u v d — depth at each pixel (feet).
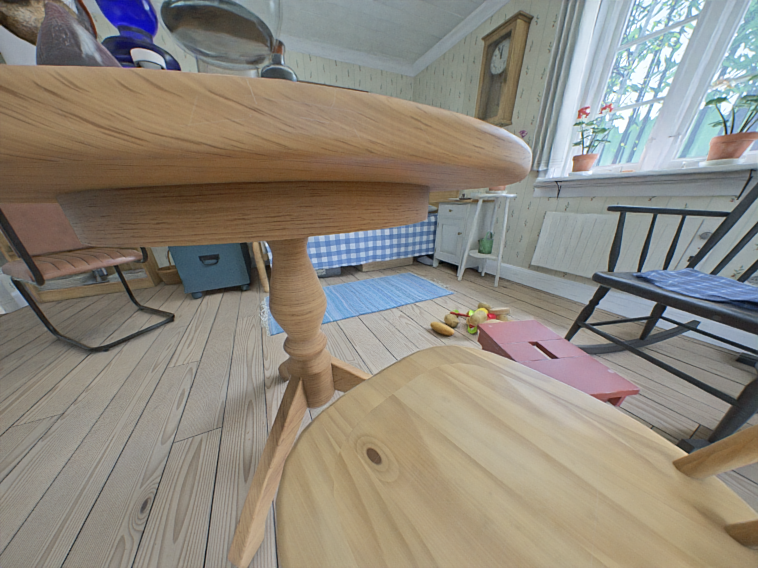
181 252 5.221
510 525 0.588
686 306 1.917
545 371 1.948
